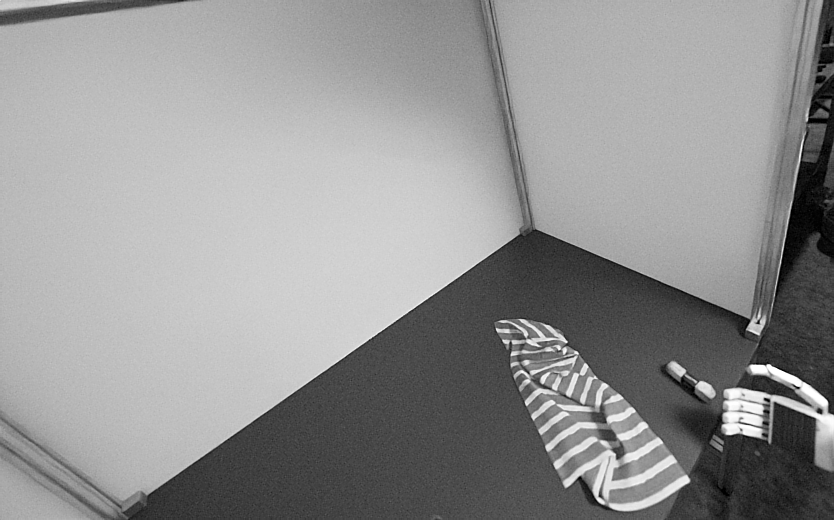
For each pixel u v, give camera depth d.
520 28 1.012
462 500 0.655
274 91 0.771
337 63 0.839
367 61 0.882
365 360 0.989
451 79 1.045
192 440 0.814
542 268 1.181
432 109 1.026
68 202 0.614
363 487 0.708
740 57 0.648
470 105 1.108
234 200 0.767
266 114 0.771
